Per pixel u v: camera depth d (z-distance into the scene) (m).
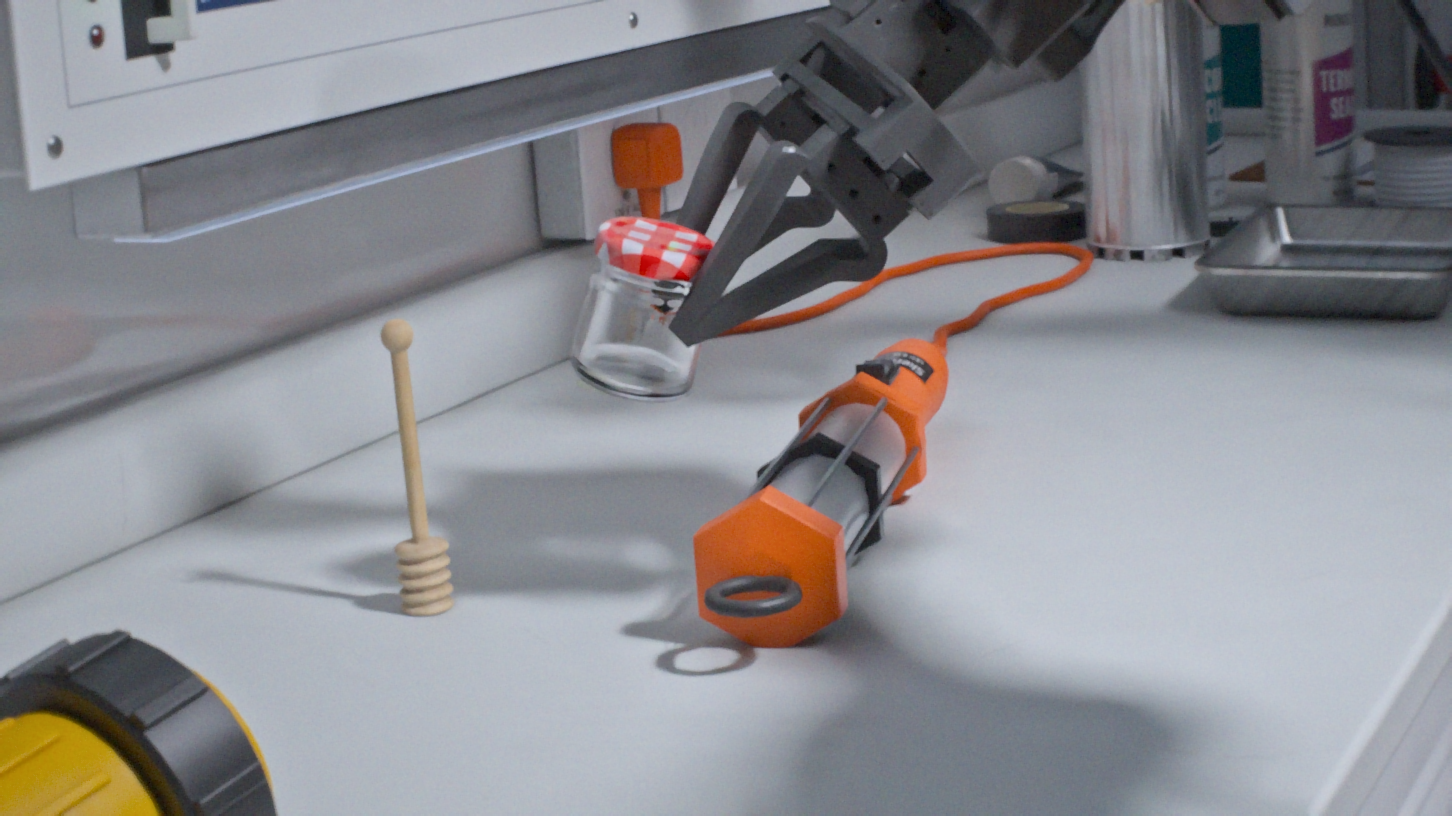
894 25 0.822
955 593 0.870
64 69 0.778
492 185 1.261
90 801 0.563
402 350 0.871
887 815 0.679
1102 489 0.988
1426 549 0.875
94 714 0.579
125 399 1.011
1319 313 1.275
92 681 0.582
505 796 0.713
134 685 0.584
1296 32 1.583
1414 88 3.240
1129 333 1.274
